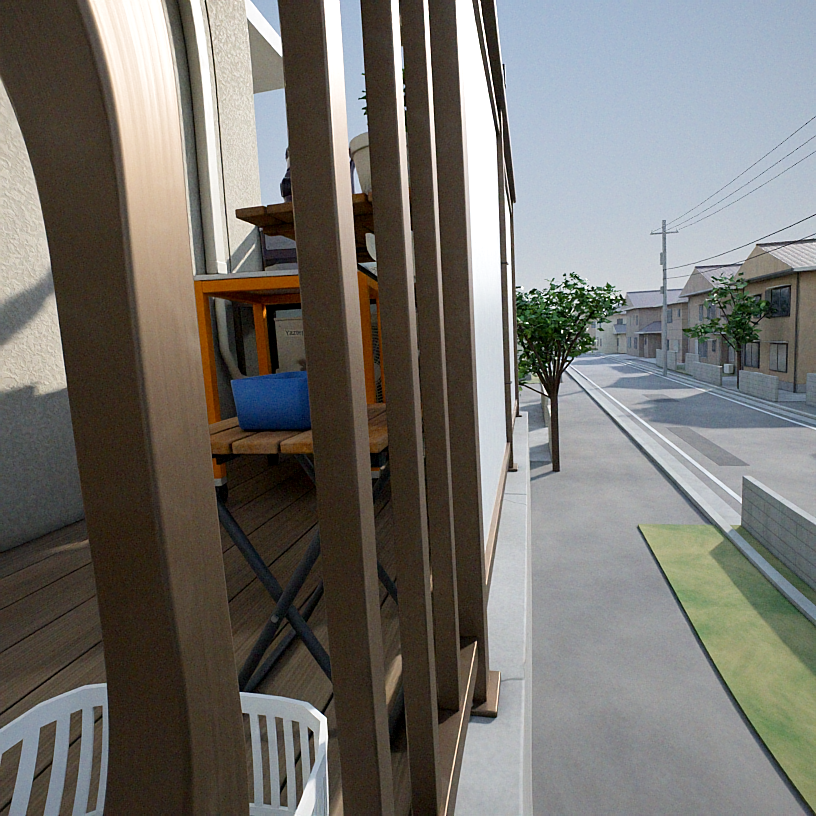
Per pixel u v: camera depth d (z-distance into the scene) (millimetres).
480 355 748
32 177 1411
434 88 463
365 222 869
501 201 1366
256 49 3099
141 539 90
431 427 391
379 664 210
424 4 354
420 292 379
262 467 2073
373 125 272
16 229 1359
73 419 90
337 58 182
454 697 416
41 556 1256
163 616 92
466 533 511
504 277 1390
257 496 1675
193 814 97
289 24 174
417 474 292
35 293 1397
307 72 174
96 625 917
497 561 878
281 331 2297
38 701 744
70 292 87
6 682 799
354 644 199
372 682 201
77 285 87
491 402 933
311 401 190
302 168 179
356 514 192
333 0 179
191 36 2042
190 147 2071
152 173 89
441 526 399
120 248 84
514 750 472
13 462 1327
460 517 510
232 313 2350
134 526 90
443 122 465
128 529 91
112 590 94
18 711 735
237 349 2299
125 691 96
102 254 85
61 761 438
